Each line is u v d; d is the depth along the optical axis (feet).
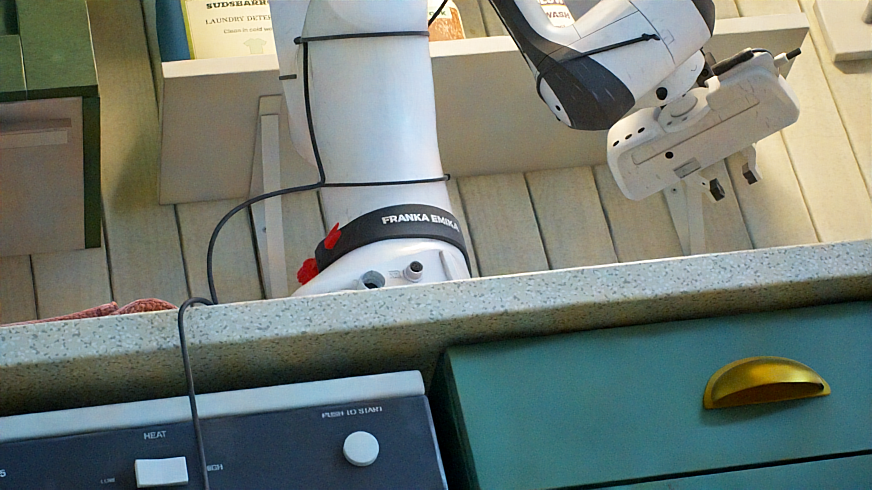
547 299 5.188
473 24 8.347
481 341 5.254
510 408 5.120
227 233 7.648
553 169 8.004
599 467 5.062
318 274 5.612
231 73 7.062
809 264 5.352
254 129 7.366
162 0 7.535
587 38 6.283
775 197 8.071
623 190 6.987
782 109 6.781
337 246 5.740
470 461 5.054
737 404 5.204
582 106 6.276
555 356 5.219
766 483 5.100
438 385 5.298
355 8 5.859
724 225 7.964
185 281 7.524
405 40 5.912
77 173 7.108
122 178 7.719
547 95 6.344
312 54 5.996
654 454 5.102
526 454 5.055
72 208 7.282
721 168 8.112
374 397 5.107
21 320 7.335
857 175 8.182
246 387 5.213
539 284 5.209
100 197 7.260
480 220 7.828
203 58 7.331
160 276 7.509
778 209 8.041
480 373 5.163
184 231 7.628
